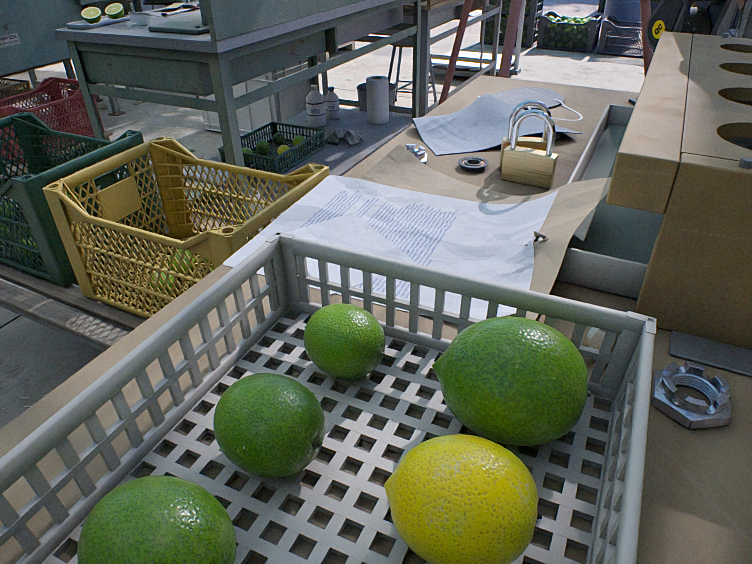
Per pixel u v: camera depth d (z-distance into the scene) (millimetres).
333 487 313
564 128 796
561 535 280
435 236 547
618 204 389
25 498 308
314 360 362
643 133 401
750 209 350
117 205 1372
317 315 364
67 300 1349
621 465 269
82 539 230
